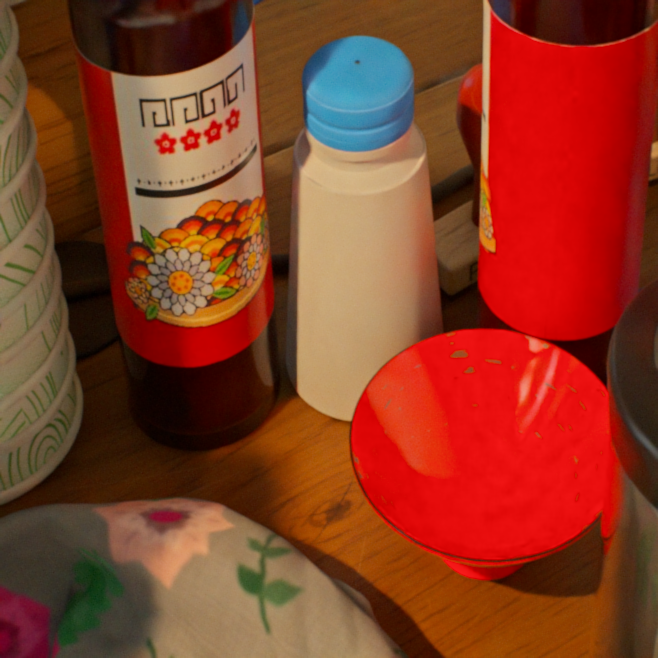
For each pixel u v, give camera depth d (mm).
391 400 490
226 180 467
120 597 462
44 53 566
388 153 482
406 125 484
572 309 494
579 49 439
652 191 614
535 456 490
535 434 492
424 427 494
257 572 434
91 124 463
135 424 535
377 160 483
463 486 490
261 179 487
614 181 469
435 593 477
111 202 474
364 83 474
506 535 473
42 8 556
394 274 501
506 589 477
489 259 504
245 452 523
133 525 447
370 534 495
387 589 479
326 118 476
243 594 432
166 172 457
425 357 498
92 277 589
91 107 457
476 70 547
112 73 441
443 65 686
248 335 505
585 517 451
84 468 521
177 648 447
